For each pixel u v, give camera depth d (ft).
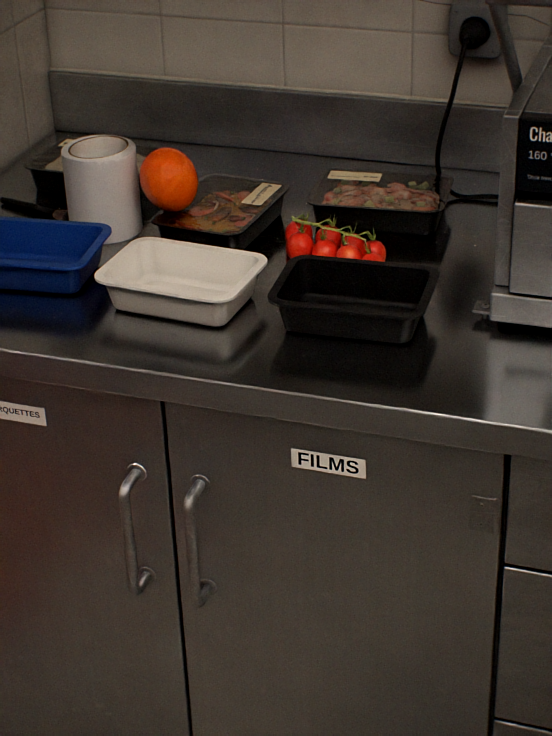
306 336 5.426
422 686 5.647
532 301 5.298
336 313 5.309
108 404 5.453
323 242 5.892
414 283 5.567
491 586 5.278
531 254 5.196
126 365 5.275
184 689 6.119
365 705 5.804
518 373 5.129
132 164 6.143
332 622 5.635
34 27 7.143
